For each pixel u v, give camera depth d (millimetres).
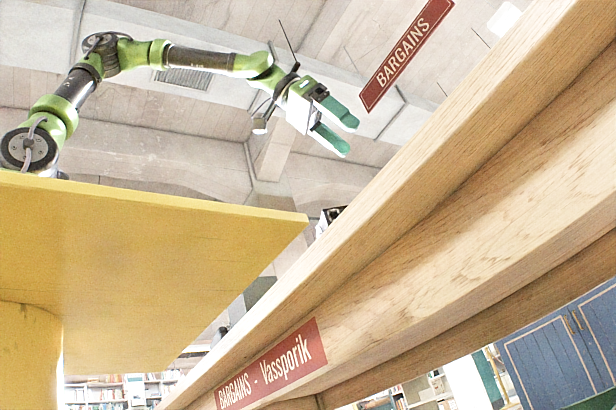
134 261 317
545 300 831
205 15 2688
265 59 677
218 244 330
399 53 2349
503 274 316
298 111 672
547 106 281
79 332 418
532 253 289
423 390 4245
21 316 320
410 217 378
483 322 969
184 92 2508
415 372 1146
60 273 302
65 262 291
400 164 327
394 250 417
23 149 442
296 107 665
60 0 1820
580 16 210
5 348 291
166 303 405
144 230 284
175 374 7863
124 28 2013
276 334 602
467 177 343
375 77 2533
